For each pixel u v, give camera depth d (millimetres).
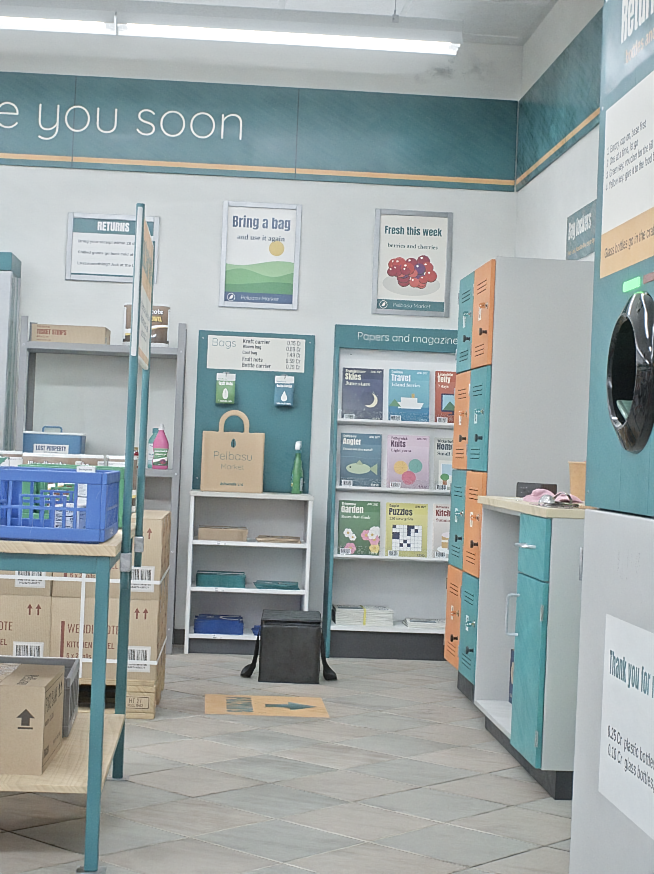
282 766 5101
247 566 8136
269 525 8145
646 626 2413
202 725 5788
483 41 8203
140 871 3766
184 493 8130
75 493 3735
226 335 8135
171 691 6558
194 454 8119
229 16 6930
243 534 7821
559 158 7258
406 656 7892
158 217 8119
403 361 8201
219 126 8141
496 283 6207
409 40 6919
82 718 4683
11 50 8084
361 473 8008
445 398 8118
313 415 8179
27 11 6830
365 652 7878
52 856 3865
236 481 7897
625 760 2495
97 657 3734
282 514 8150
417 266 8218
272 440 8147
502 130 8243
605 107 2814
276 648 6929
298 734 5690
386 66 8217
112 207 8115
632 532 2517
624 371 2606
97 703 3734
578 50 6883
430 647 7901
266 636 6926
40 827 4151
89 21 6824
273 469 8147
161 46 8137
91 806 3731
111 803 4467
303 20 6953
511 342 6209
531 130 7877
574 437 6224
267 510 8145
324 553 8178
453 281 8234
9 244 8077
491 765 5260
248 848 4029
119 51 8122
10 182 8079
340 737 5665
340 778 4948
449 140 8223
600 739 2660
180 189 8139
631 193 2609
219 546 8127
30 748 3855
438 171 8218
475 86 8249
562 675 4758
